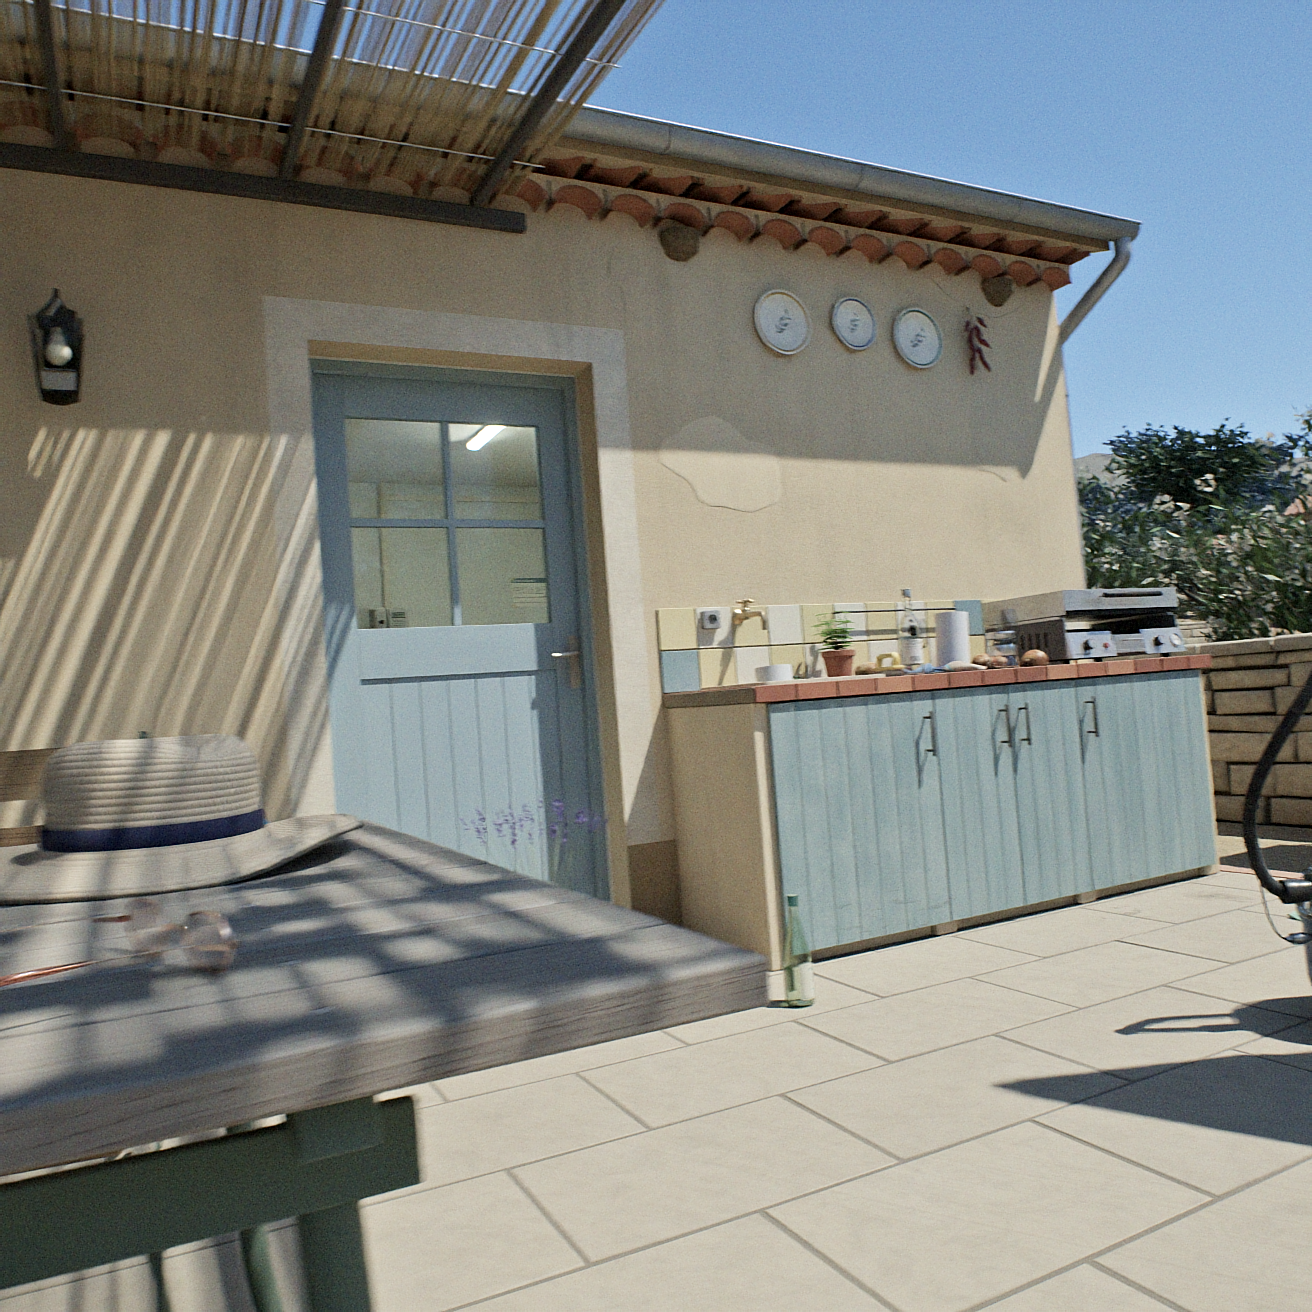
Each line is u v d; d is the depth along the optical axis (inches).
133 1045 14.93
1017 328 185.28
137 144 120.80
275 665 125.92
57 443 117.11
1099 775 152.51
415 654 141.89
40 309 111.40
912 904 135.67
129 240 121.90
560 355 145.48
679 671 149.73
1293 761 202.88
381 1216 70.69
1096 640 157.63
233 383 126.04
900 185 155.31
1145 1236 60.78
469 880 28.08
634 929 20.79
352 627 138.41
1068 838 148.85
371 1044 14.68
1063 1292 55.96
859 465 167.28
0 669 113.09
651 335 152.16
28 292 116.80
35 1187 14.85
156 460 121.62
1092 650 156.63
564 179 143.10
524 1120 86.05
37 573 115.34
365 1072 14.62
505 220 141.60
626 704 146.12
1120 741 154.97
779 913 127.67
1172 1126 75.16
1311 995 101.52
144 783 32.58
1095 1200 65.61
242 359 126.69
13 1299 62.35
